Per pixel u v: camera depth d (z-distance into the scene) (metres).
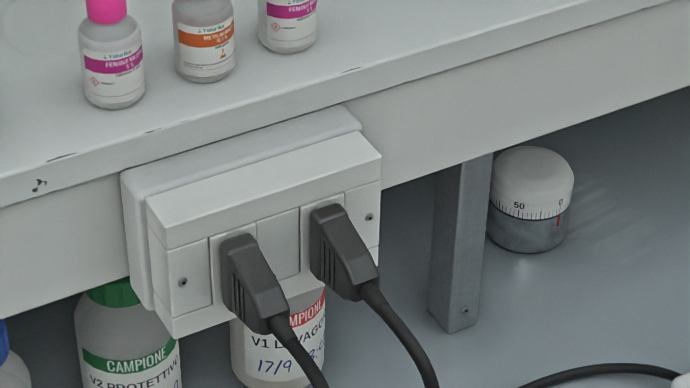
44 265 0.750
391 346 1.021
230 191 0.726
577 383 0.997
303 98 0.765
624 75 0.890
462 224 0.968
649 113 1.237
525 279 1.076
